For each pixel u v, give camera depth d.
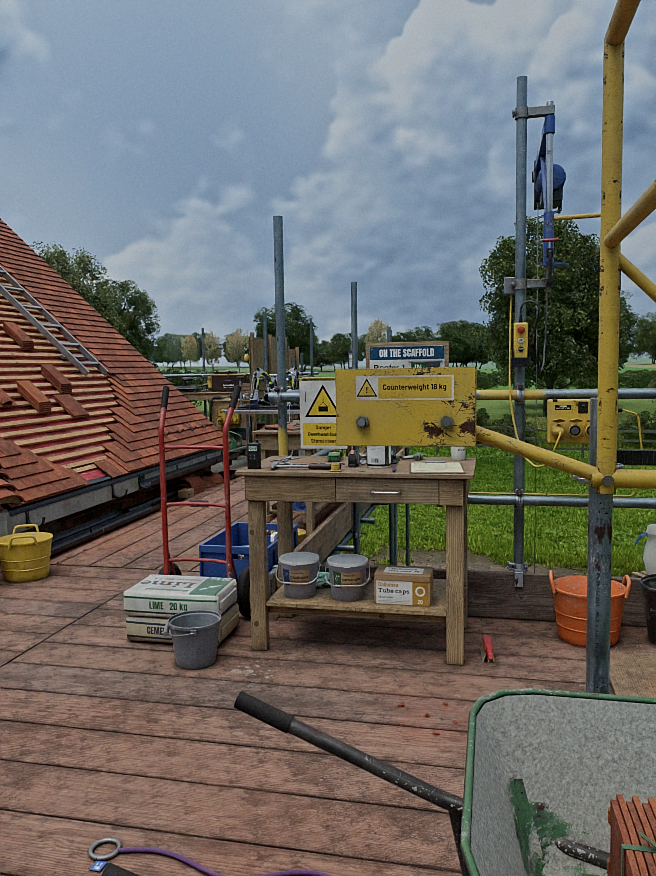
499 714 1.371
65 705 2.697
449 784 2.143
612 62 1.376
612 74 1.378
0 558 4.315
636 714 1.350
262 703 1.496
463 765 2.244
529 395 3.390
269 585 3.725
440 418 1.465
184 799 2.093
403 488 2.954
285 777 2.196
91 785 2.172
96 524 5.616
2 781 2.203
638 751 1.330
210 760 2.300
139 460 6.426
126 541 5.280
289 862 1.818
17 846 1.898
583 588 3.394
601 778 1.329
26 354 6.582
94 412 6.637
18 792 2.143
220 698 2.733
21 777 2.223
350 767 2.244
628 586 3.130
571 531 16.073
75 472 5.543
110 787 2.160
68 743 2.420
